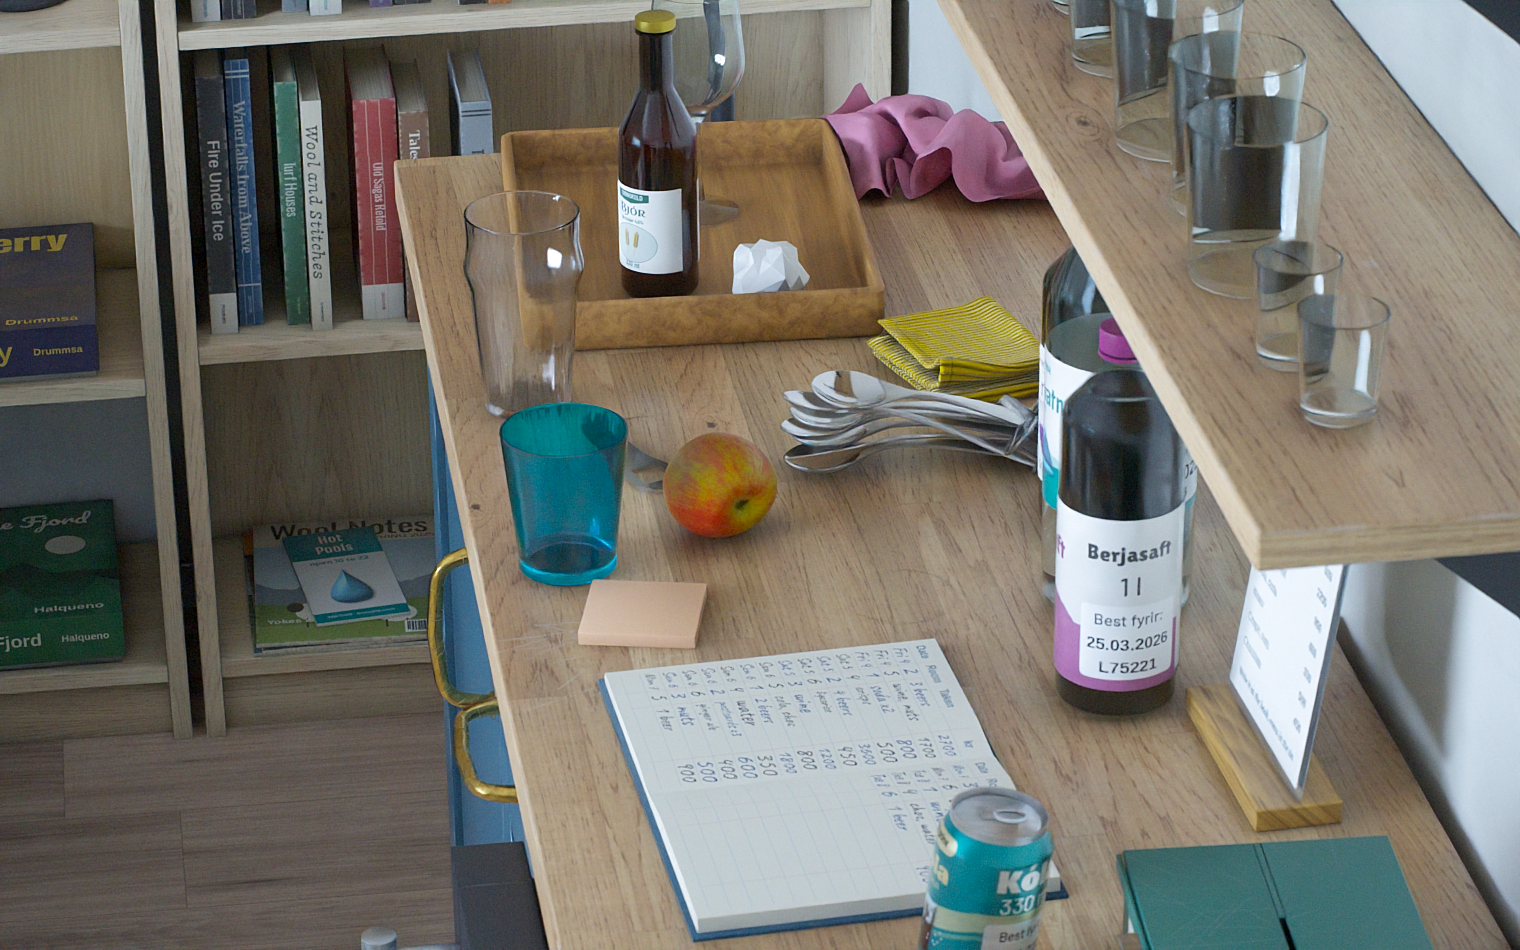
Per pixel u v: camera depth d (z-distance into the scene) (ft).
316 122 14.134
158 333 14.292
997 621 9.424
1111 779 8.806
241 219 14.330
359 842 14.343
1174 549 8.878
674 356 10.683
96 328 14.311
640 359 10.669
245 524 15.706
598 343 10.701
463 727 9.728
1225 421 7.266
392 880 14.125
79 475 15.599
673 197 10.797
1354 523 6.921
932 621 9.428
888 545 9.755
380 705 15.093
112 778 14.732
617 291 11.003
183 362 14.351
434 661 10.358
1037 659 9.268
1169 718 9.030
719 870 8.423
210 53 14.261
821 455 9.948
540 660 9.286
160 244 15.259
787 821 8.586
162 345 14.318
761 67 15.231
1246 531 6.957
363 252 14.421
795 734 8.919
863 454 10.084
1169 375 7.436
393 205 14.364
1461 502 6.984
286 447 15.597
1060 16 9.041
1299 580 8.638
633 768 8.851
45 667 14.827
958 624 9.414
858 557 9.704
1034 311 10.906
